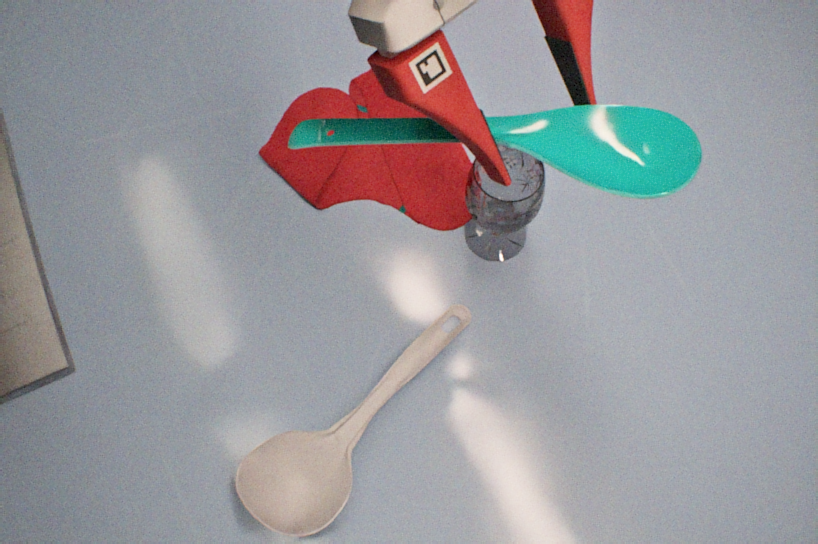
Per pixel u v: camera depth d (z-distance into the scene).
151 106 0.833
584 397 0.723
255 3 0.878
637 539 0.678
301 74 0.844
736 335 0.741
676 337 0.741
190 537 0.681
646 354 0.736
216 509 0.690
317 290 0.760
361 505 0.691
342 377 0.731
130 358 0.738
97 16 0.878
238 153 0.811
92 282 0.764
